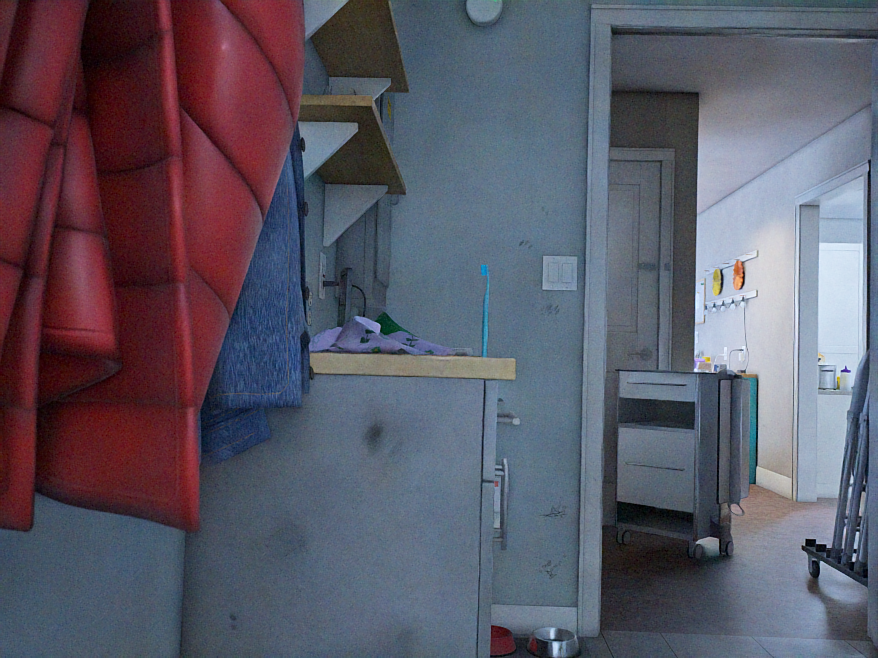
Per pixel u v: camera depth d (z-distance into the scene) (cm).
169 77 51.5
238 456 114.5
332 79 214.5
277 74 67.1
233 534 114.1
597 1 282.5
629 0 282.1
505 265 279.7
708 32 283.8
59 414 58.8
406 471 113.6
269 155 68.3
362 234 232.9
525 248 279.7
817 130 531.2
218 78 64.1
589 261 277.0
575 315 278.1
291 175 95.9
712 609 307.1
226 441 99.4
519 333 278.5
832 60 411.0
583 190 279.9
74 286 51.2
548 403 277.2
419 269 280.7
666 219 461.7
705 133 545.5
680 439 391.2
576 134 280.8
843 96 464.2
